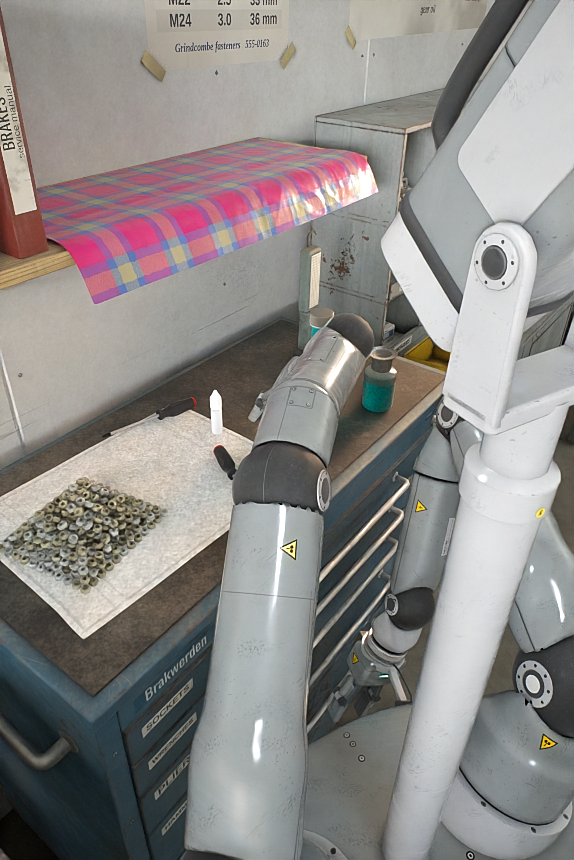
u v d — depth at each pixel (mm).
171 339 1505
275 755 501
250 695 515
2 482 1132
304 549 562
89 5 1055
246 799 488
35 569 963
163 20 1176
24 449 1279
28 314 1172
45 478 1139
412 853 646
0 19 690
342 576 1317
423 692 516
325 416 633
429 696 509
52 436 1320
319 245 1717
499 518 383
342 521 1200
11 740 882
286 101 1530
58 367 1269
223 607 557
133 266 900
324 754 789
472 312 314
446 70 2108
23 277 802
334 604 1340
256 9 1347
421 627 906
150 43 1171
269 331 1643
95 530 968
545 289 328
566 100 255
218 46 1302
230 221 1038
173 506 1084
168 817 1048
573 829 717
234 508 591
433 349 1941
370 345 809
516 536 393
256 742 501
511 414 328
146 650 857
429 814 598
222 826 488
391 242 374
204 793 500
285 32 1441
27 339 1189
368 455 1222
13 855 1539
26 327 1178
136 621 890
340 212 1632
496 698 706
